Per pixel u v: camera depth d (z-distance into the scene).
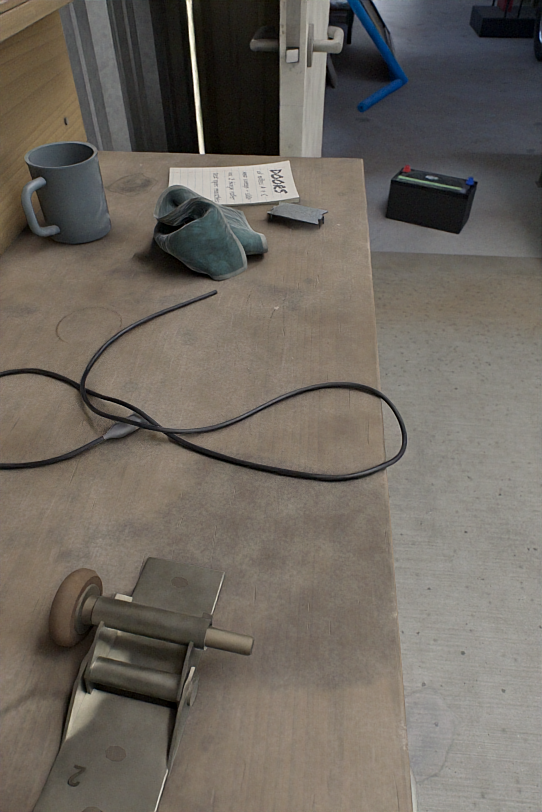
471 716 1.131
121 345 0.556
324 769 0.299
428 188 2.485
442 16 5.867
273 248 0.691
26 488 0.432
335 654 0.342
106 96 1.151
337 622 0.356
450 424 1.705
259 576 0.379
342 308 0.600
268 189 0.802
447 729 1.114
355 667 0.336
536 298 2.182
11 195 0.692
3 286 0.632
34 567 0.384
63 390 0.510
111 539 0.400
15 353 0.548
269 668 0.336
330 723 0.315
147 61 1.378
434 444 1.648
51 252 0.685
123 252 0.685
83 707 0.319
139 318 0.588
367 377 0.521
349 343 0.557
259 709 0.320
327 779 0.296
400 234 2.548
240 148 2.088
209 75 1.918
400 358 1.927
